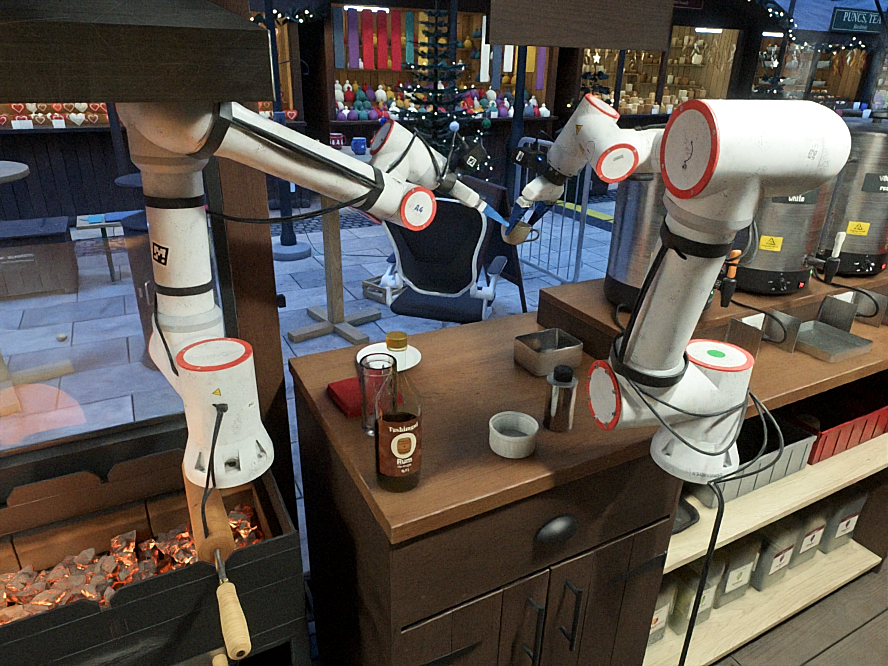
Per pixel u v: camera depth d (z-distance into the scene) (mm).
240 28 618
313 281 4708
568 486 1104
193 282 1012
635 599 1370
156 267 999
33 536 1097
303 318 4037
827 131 704
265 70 643
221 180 1191
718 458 1021
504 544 1078
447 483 1017
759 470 980
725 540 1511
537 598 1187
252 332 1336
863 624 1907
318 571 1532
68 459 1147
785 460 1700
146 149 910
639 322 894
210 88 625
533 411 1233
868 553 2087
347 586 1260
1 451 1124
